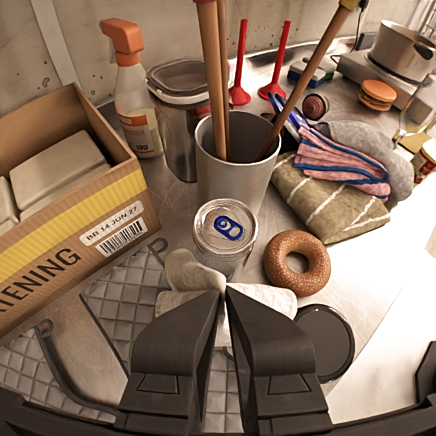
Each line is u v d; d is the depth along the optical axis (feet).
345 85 2.211
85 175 1.050
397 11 3.024
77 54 1.104
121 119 1.191
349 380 1.114
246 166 0.786
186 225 1.206
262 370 0.198
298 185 1.228
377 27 3.039
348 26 2.564
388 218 1.238
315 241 1.076
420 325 1.274
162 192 1.310
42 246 0.704
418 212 1.353
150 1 1.132
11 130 0.960
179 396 0.178
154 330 0.231
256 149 1.084
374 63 2.074
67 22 0.934
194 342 0.214
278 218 1.261
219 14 0.661
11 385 0.661
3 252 0.597
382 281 1.093
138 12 1.144
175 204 1.271
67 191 0.995
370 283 1.086
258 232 1.208
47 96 0.987
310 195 1.190
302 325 0.744
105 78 1.333
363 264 1.140
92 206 0.757
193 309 0.305
